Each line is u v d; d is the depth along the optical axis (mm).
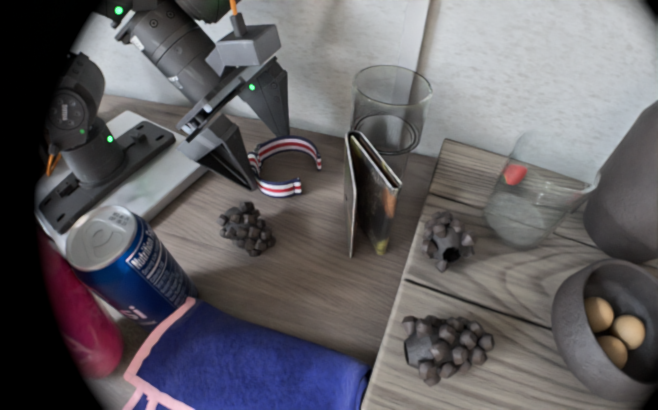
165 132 380
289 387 222
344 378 222
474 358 187
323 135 445
